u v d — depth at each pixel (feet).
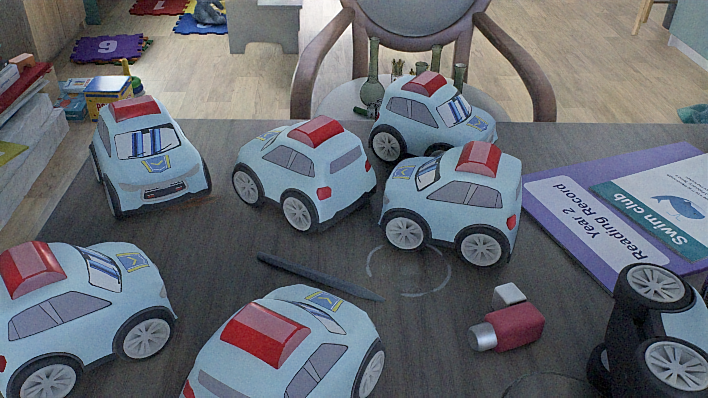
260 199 2.239
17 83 6.847
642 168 2.551
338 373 1.438
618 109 8.569
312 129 2.099
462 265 2.055
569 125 2.886
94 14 10.806
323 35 4.882
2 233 6.064
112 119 2.212
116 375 1.659
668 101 8.811
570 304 1.914
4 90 6.665
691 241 2.137
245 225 2.211
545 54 10.189
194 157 2.220
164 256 2.063
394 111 2.474
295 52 9.967
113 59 9.488
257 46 10.233
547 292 1.956
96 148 2.281
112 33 10.594
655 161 2.599
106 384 1.634
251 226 2.207
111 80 7.943
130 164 2.138
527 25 11.338
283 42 9.862
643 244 2.138
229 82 9.051
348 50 10.165
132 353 1.655
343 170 2.107
